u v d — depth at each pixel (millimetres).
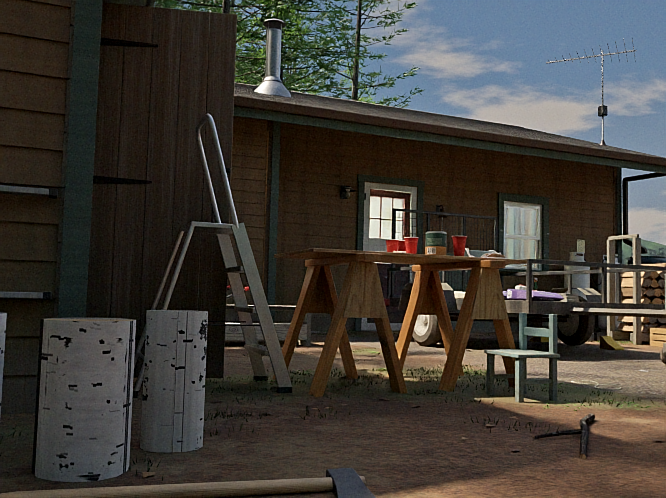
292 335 3482
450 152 9473
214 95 3428
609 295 7669
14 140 2390
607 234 10554
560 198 10226
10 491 1443
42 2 2455
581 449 1932
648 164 9653
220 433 2099
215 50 3445
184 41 3423
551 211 10134
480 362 4738
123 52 3377
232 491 1436
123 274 3297
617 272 6257
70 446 1532
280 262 8368
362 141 8927
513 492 1535
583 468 1775
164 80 3393
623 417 2591
